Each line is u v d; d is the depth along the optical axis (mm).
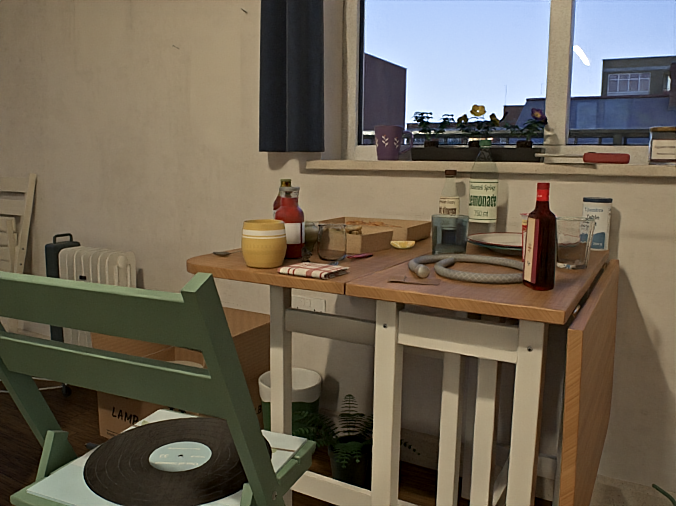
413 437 1824
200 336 616
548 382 1608
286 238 1227
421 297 928
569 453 841
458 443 1110
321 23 1767
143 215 2326
